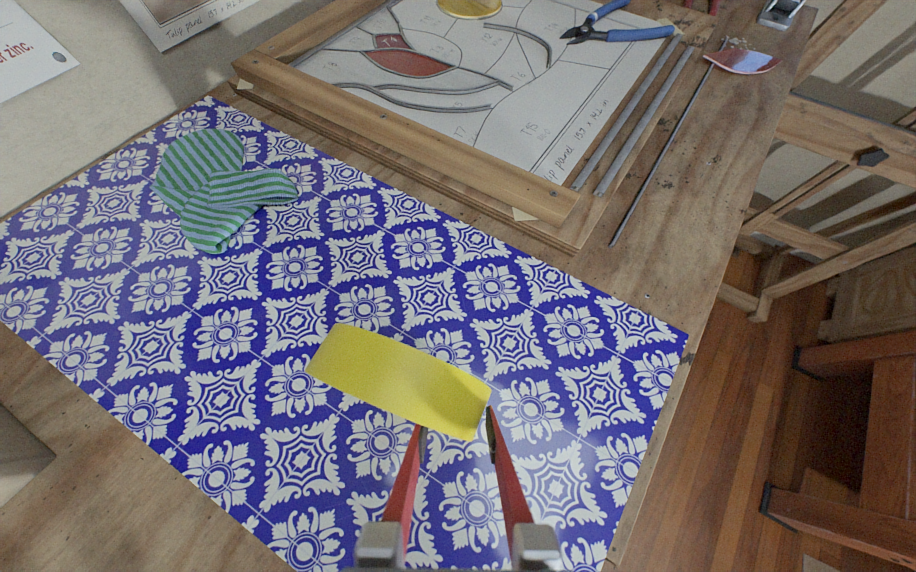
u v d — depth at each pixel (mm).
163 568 205
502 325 279
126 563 205
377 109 339
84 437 235
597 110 375
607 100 383
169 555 207
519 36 436
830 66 883
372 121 331
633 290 298
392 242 312
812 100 763
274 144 364
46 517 214
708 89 428
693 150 378
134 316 274
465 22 447
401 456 234
